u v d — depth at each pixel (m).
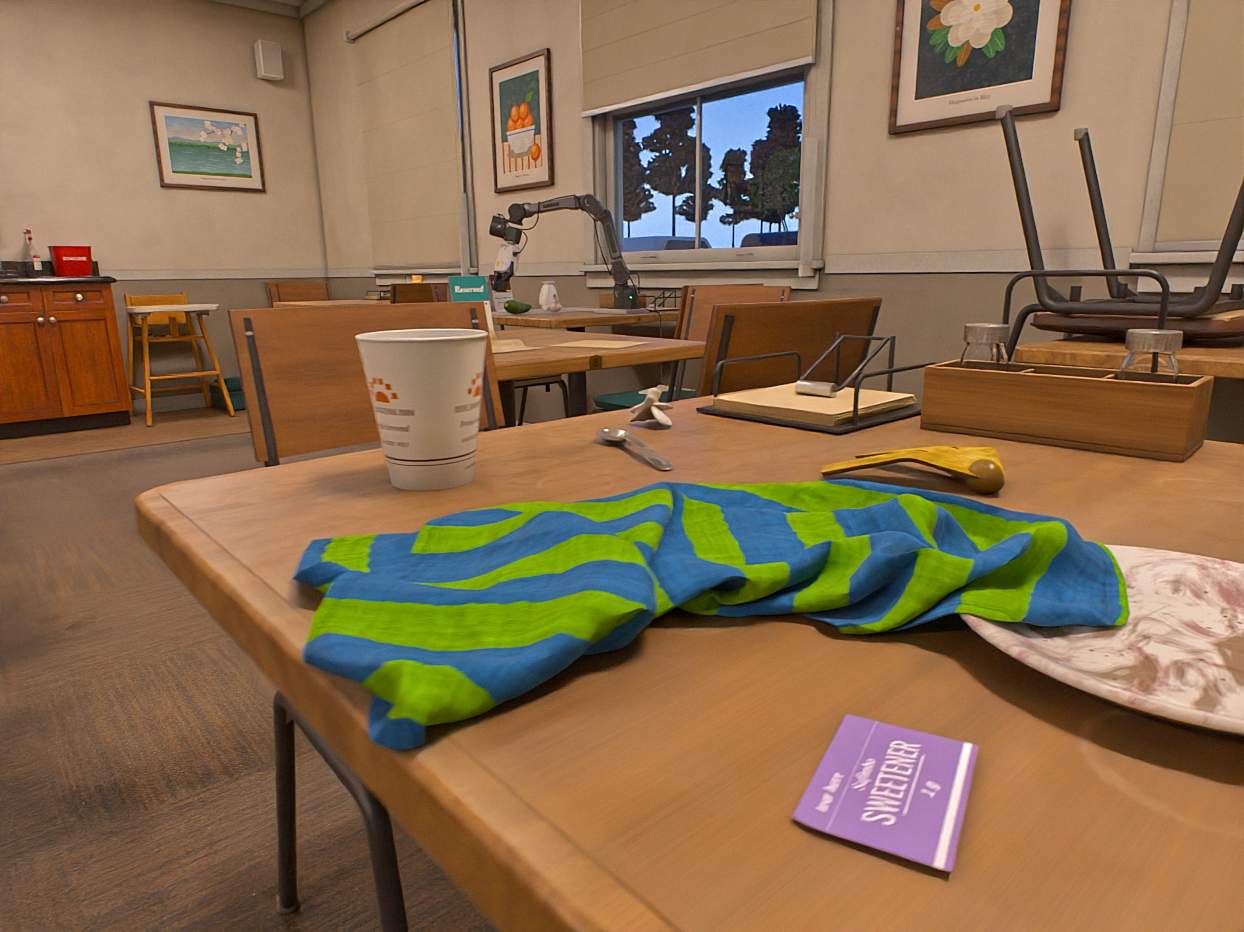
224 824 1.333
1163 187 1.972
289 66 5.613
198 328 5.514
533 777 0.243
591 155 3.563
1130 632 0.325
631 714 0.277
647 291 3.462
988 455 0.571
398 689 0.267
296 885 1.134
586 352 1.538
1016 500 0.527
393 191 4.960
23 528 2.929
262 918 1.137
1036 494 0.540
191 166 5.307
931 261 2.479
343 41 5.208
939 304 2.490
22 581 2.416
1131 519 0.485
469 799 0.235
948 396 0.742
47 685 1.796
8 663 1.901
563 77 3.640
